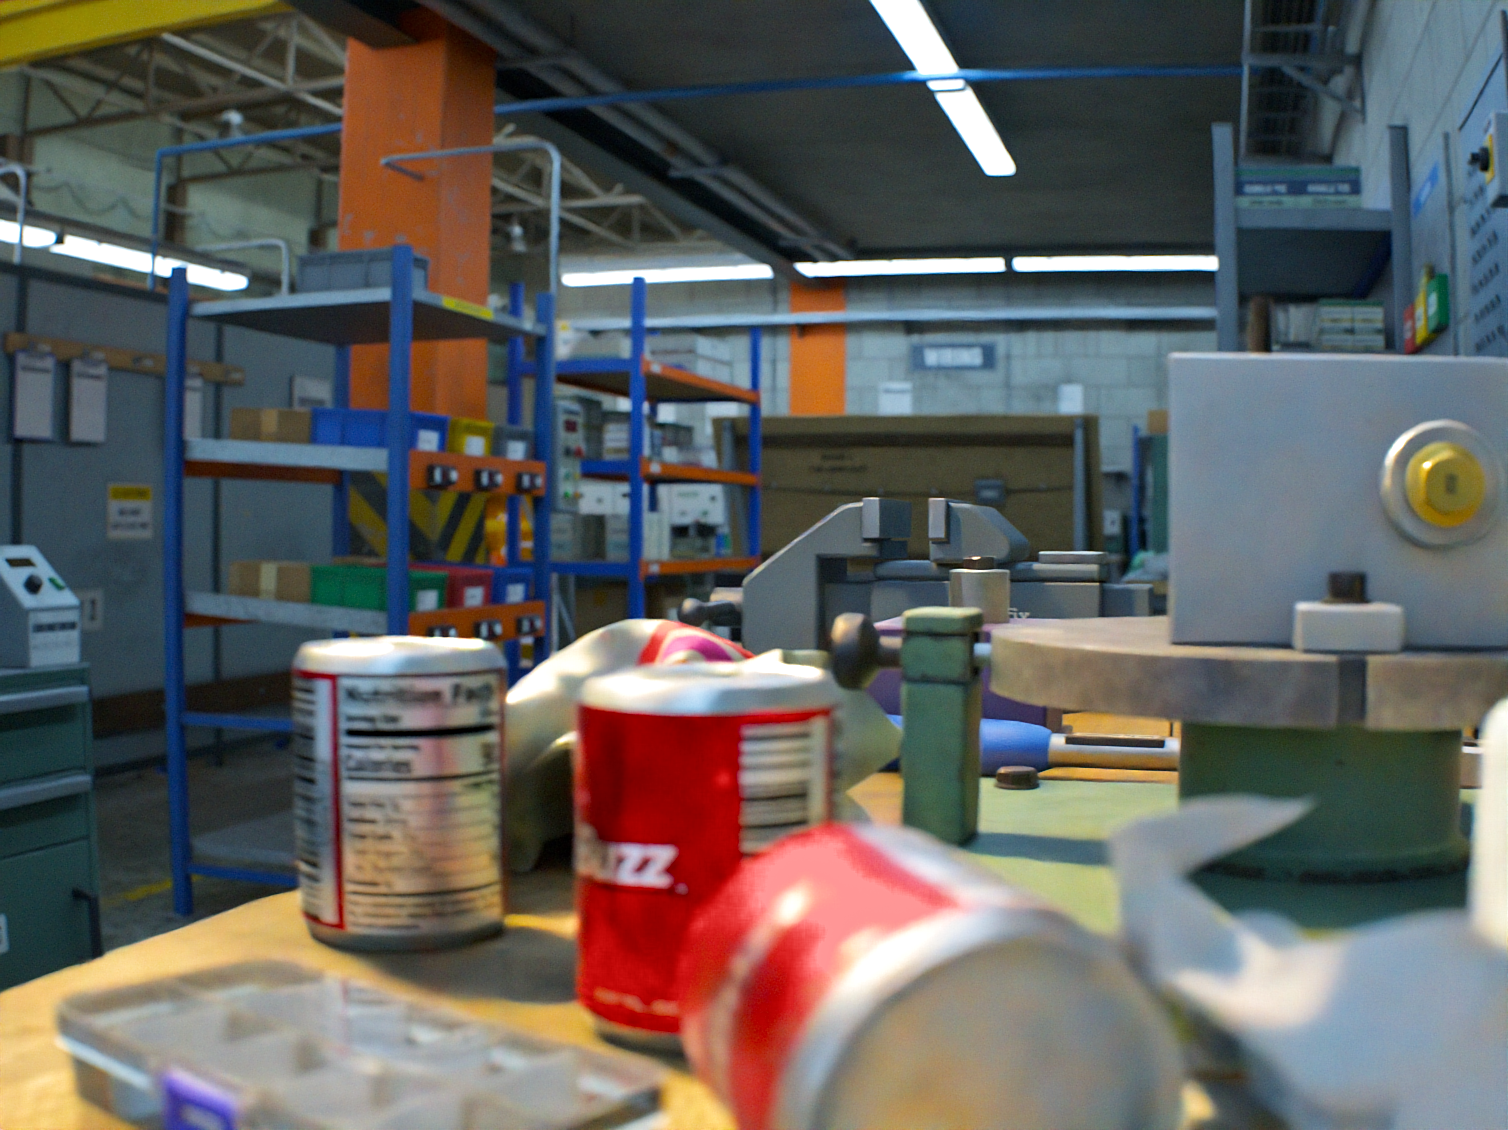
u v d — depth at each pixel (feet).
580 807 1.310
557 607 38.201
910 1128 0.748
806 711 1.269
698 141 22.562
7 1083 1.087
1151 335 34.234
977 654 1.914
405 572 12.767
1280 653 1.502
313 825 1.568
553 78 18.904
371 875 1.542
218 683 22.100
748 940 0.896
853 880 0.873
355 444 13.133
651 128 22.211
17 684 7.957
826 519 3.860
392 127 17.358
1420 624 1.552
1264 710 1.467
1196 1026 0.889
